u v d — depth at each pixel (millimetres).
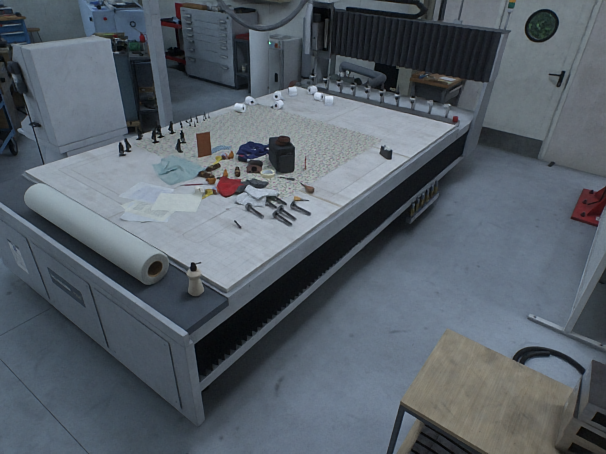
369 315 3061
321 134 3776
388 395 2515
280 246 2345
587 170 5277
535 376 1708
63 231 2443
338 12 4864
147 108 5713
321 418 2375
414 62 4599
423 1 5435
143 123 6084
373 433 2314
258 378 2578
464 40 4229
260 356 2717
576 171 5291
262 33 6424
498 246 3854
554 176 5144
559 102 5139
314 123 4006
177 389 2085
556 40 4909
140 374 2320
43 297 2870
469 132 4463
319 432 2306
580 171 5296
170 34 9020
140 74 6780
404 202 3703
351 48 4998
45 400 2401
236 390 2503
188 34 7715
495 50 4111
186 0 8348
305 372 2628
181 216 2561
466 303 3207
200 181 2945
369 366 2685
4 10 7841
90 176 2943
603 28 4618
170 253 2253
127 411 2364
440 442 2043
